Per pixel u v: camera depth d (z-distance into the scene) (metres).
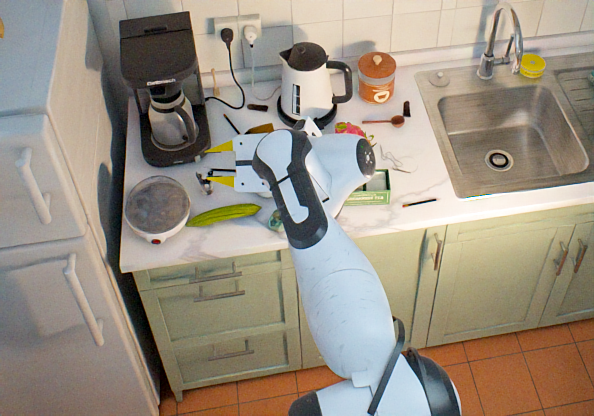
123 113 2.313
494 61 2.307
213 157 2.079
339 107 2.236
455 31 2.345
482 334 2.519
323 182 1.189
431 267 2.163
